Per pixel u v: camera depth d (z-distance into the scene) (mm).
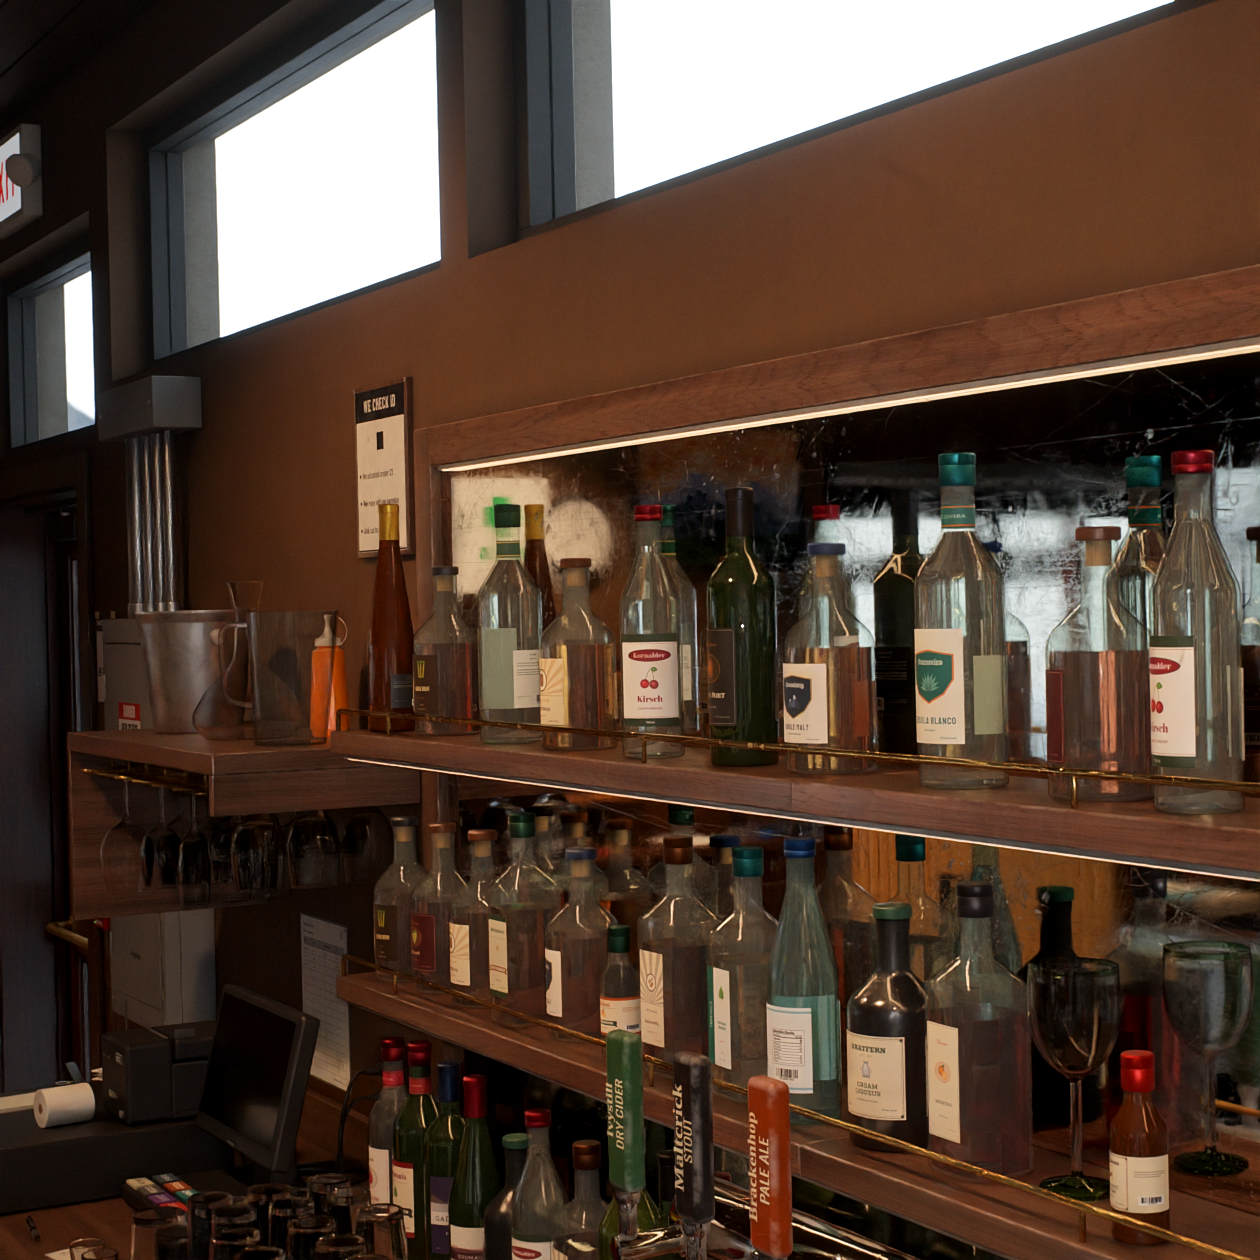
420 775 3495
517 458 3110
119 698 4562
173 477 4422
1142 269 2035
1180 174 1989
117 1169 3554
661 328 2801
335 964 3828
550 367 3070
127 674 4508
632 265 2862
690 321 2739
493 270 3219
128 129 4898
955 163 2271
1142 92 2029
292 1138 3300
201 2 4317
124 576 4870
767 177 2579
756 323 2608
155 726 3845
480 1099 2989
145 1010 4469
